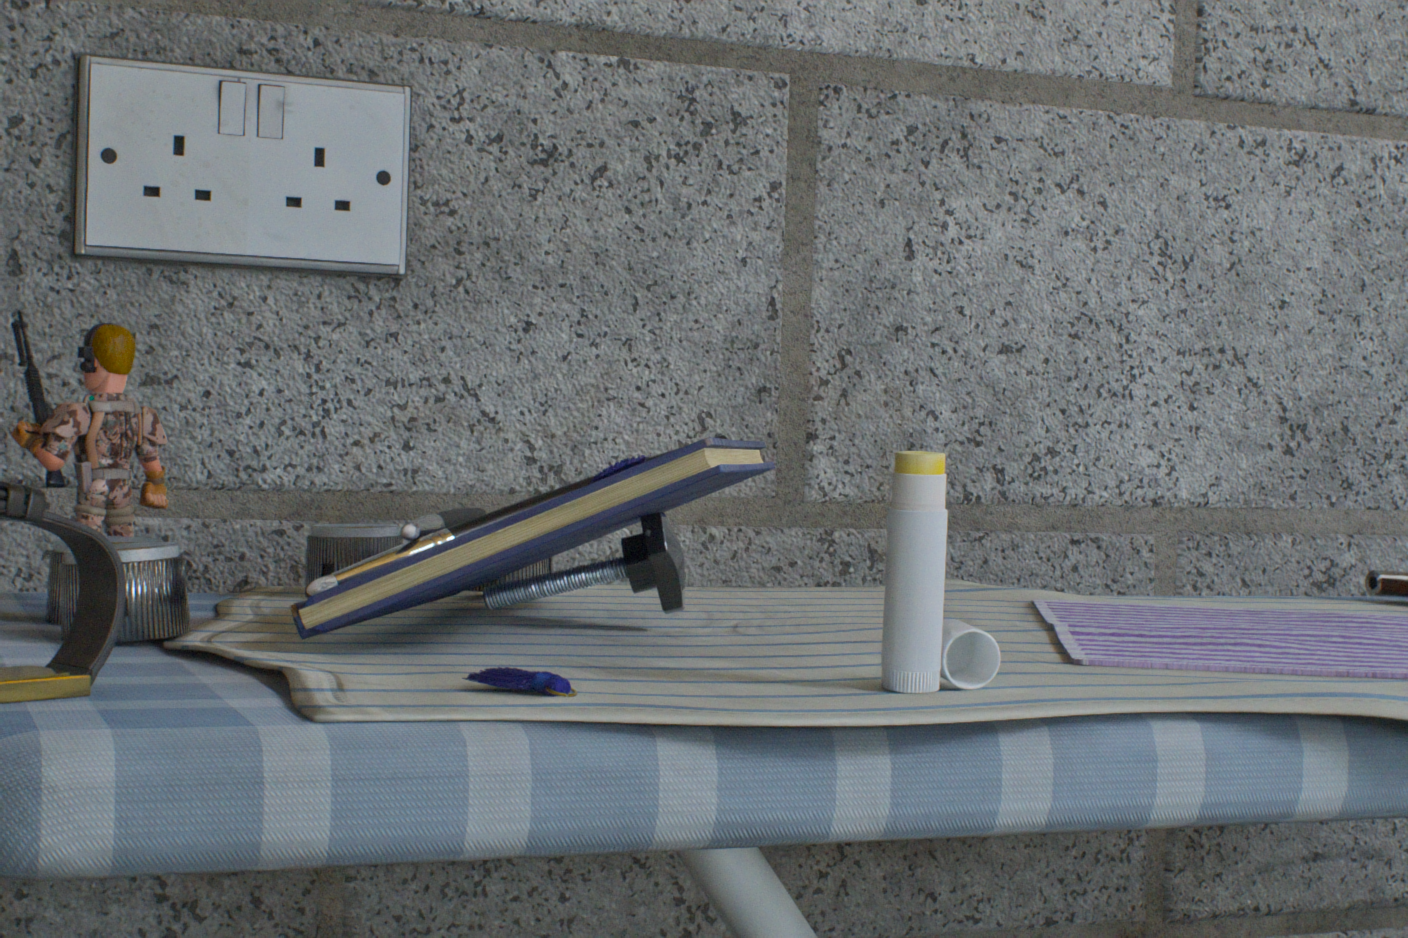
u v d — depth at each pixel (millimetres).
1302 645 703
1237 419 1130
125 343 722
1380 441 1167
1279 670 632
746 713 497
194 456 922
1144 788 532
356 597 590
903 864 1061
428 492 964
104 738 443
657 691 538
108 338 719
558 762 474
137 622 604
